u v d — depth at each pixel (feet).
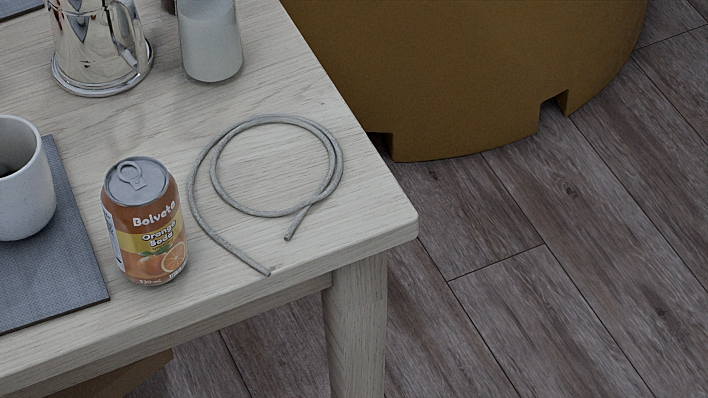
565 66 7.374
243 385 6.631
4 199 3.890
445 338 6.785
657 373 6.624
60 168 4.282
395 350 6.745
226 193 4.226
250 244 4.094
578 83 7.581
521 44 7.041
